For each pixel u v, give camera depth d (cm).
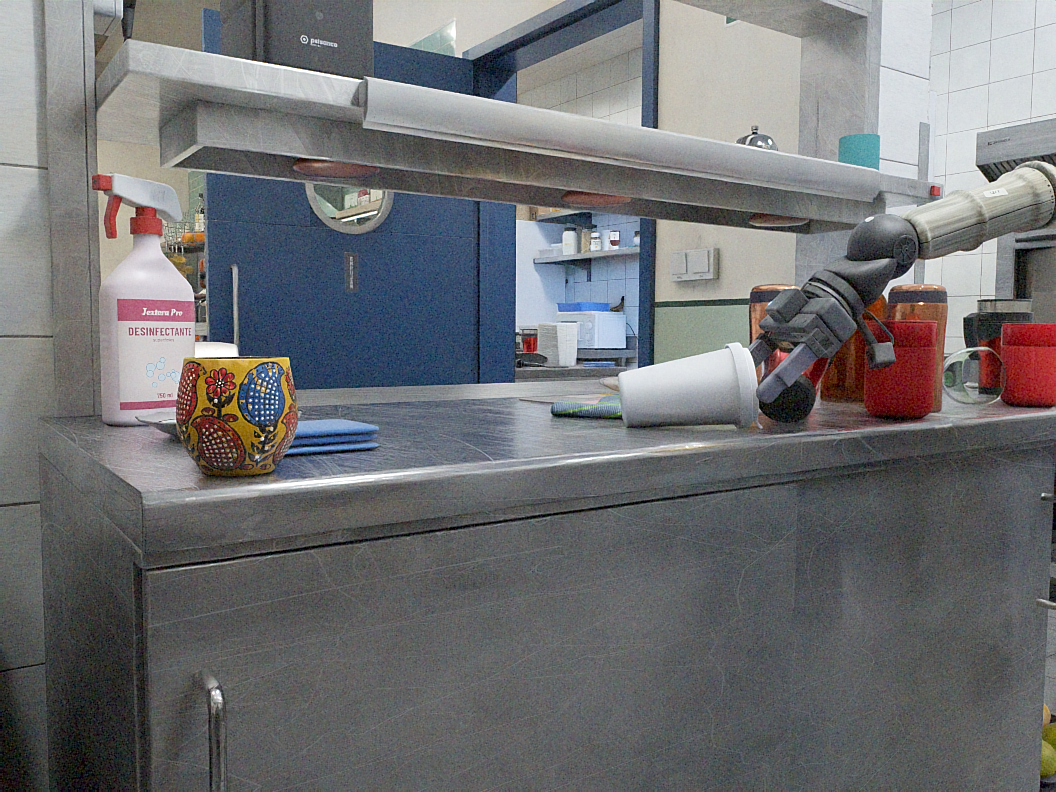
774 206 159.3
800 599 101.3
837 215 169.5
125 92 99.7
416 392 155.1
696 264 245.1
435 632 71.7
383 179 135.3
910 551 113.3
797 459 93.9
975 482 121.2
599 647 81.7
